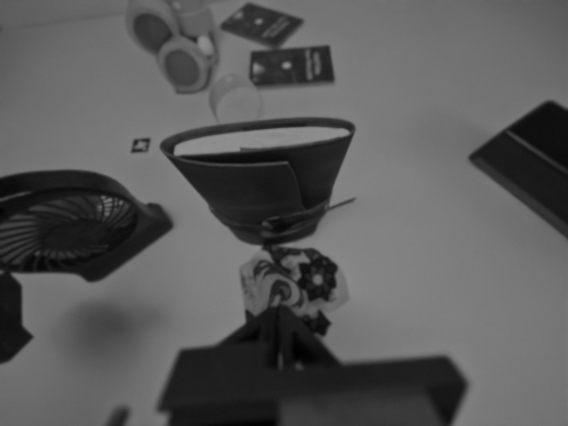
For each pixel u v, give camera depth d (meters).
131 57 0.600
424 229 0.352
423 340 0.292
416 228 0.353
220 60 0.566
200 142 0.180
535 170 0.319
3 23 0.702
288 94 0.498
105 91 0.550
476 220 0.351
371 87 0.487
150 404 0.286
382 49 0.536
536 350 0.279
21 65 0.623
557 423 0.251
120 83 0.558
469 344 0.287
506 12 0.558
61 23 0.703
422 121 0.439
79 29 0.680
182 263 0.358
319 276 0.326
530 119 0.330
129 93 0.540
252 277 0.336
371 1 0.624
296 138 0.174
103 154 0.466
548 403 0.259
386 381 0.058
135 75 0.567
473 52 0.508
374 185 0.390
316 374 0.062
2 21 0.697
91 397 0.294
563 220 0.321
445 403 0.060
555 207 0.321
